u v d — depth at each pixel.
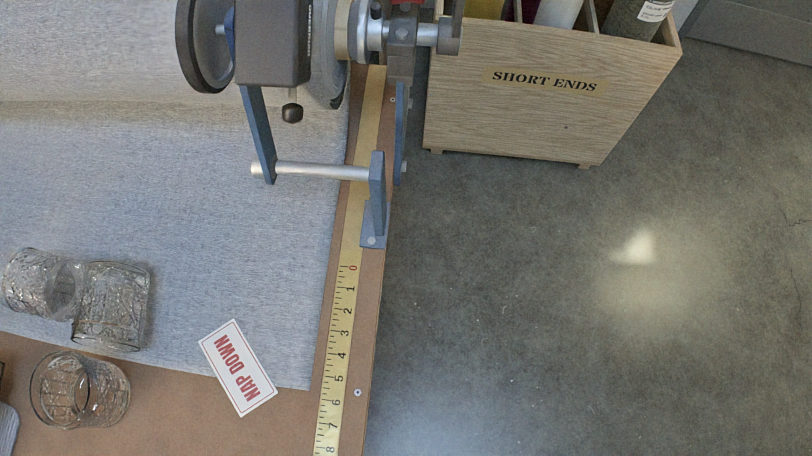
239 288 0.543
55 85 0.455
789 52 1.781
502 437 1.296
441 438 1.298
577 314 1.428
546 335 1.405
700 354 1.370
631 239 1.519
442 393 1.345
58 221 0.576
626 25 1.053
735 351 1.368
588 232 1.529
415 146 1.650
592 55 1.104
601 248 1.508
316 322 0.528
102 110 0.622
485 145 1.552
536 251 1.505
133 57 0.418
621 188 1.589
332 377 0.507
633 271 1.477
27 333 0.518
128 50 0.413
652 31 1.051
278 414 0.491
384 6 1.487
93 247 0.562
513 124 1.423
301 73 0.335
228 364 0.509
